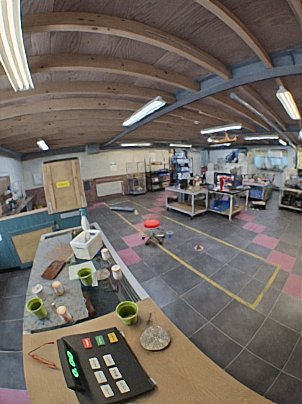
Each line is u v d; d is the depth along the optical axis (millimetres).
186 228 3559
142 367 320
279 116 2719
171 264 2297
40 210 2091
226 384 202
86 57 1031
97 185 7059
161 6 490
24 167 5238
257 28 501
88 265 933
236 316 1189
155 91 2142
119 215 4827
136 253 2679
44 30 408
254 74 1093
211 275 1928
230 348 847
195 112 3403
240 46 850
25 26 282
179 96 2302
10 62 492
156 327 485
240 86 1509
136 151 8035
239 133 4880
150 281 1953
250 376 489
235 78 1297
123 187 7900
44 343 349
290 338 652
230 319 1175
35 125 2592
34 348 306
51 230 2207
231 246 2570
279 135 4572
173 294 1683
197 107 2678
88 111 2691
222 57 1130
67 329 452
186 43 949
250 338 876
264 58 775
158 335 444
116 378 241
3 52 353
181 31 797
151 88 2095
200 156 10623
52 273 782
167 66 1451
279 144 6022
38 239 2075
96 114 2796
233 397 141
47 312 518
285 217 3394
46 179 2149
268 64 844
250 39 589
